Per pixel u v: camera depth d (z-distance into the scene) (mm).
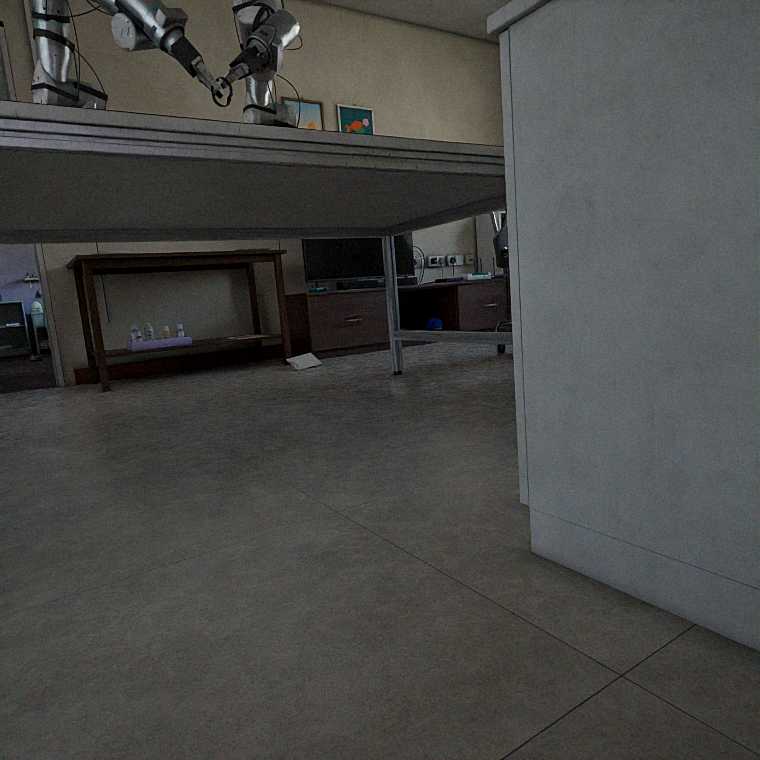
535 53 716
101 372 3096
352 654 645
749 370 562
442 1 4373
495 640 649
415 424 1738
